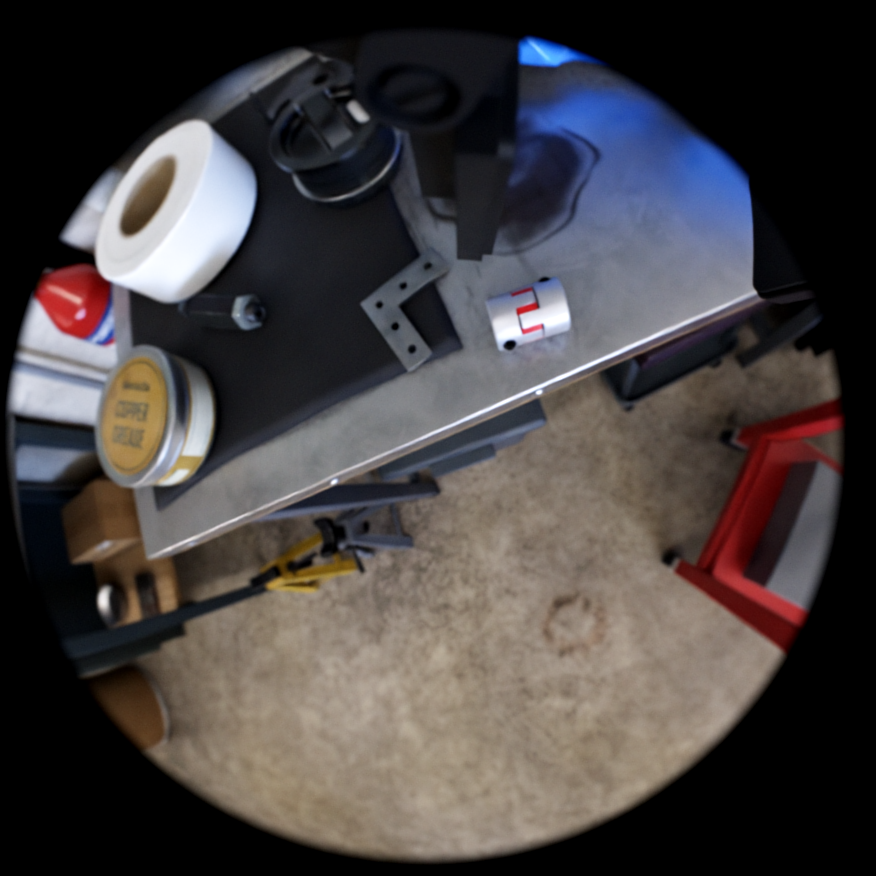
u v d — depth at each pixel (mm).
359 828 1068
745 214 181
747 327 887
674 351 591
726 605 552
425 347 225
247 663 1258
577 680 935
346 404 248
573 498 990
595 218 209
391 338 232
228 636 1295
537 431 1036
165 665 1389
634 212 202
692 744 814
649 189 200
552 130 223
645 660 889
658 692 868
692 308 189
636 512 937
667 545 905
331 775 1118
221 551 1337
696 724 822
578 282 209
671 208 196
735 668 812
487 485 1063
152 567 969
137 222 292
